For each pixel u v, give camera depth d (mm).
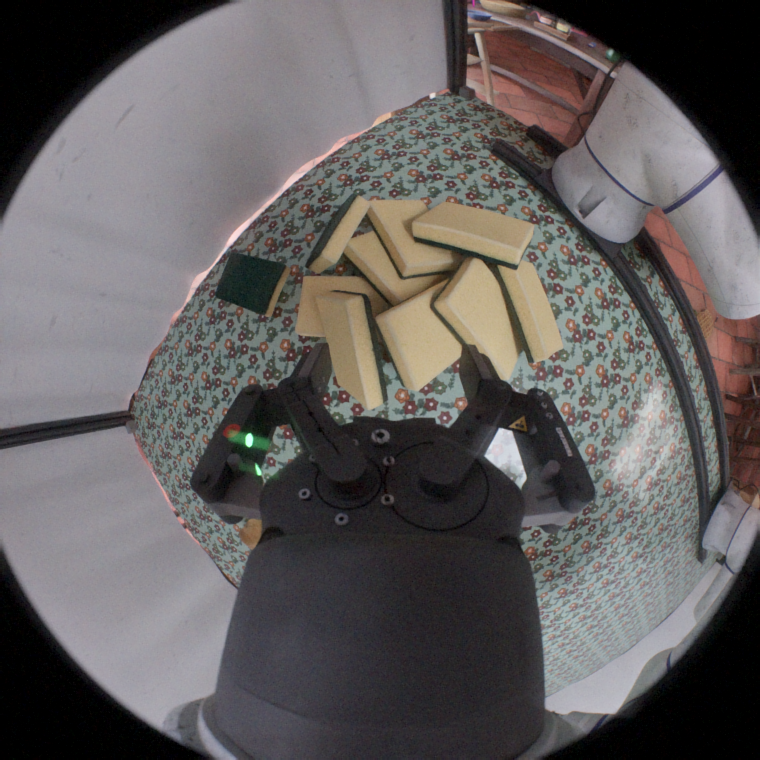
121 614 188
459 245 267
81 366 308
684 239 125
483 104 317
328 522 62
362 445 84
